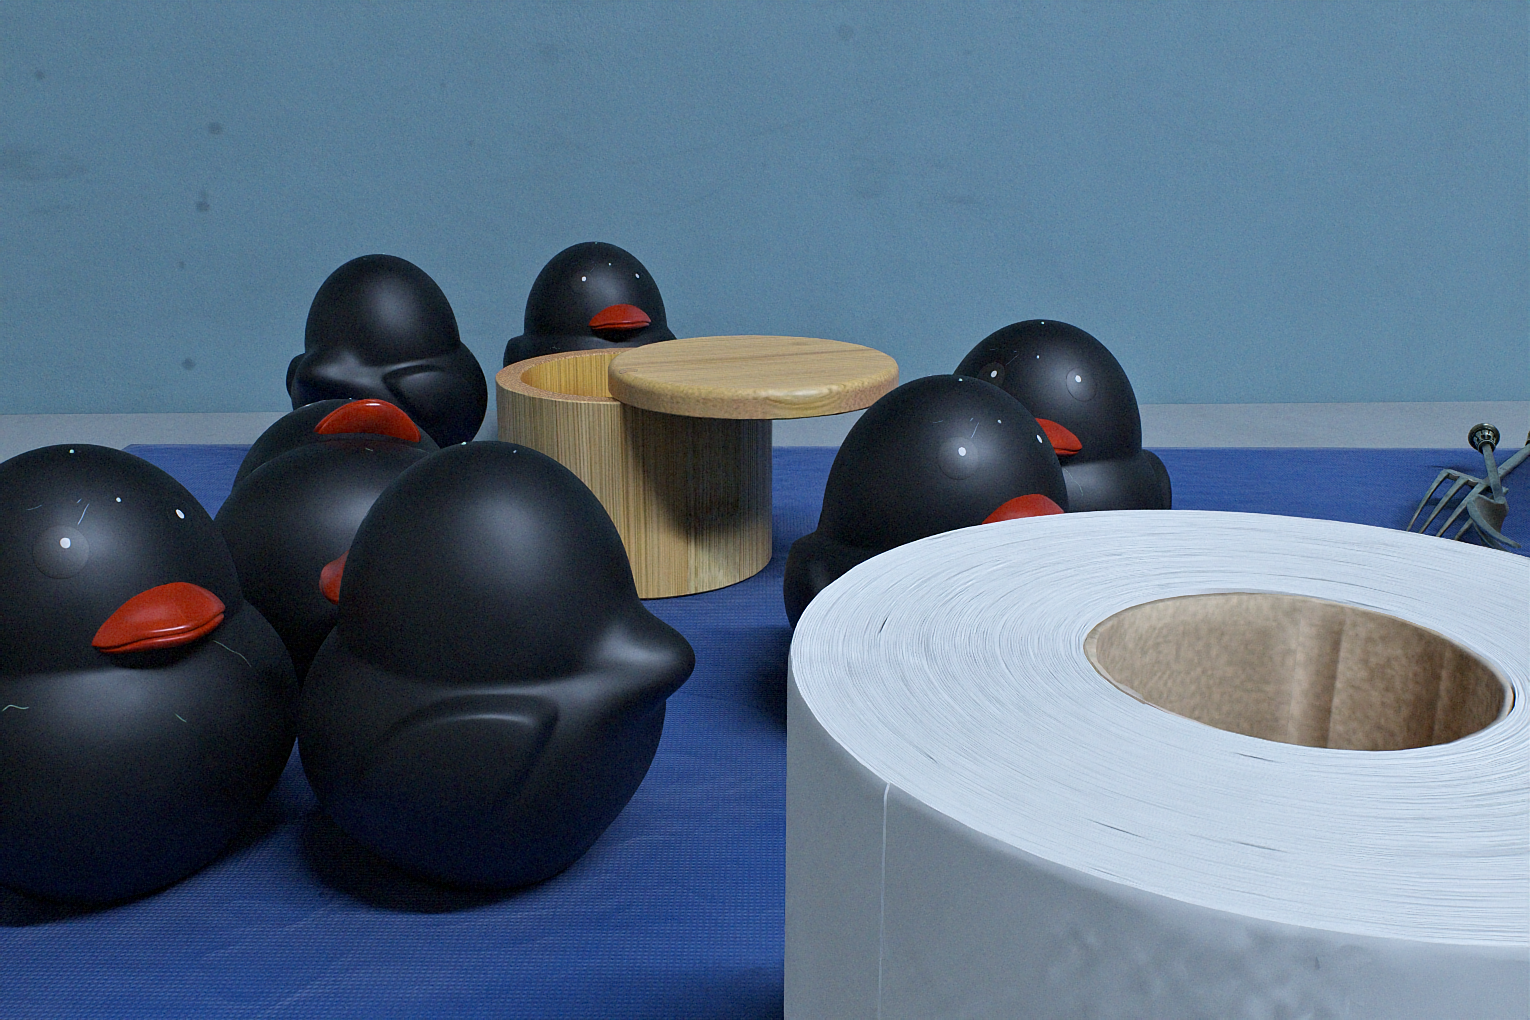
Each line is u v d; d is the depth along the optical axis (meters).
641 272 0.607
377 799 0.267
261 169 0.674
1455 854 0.115
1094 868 0.112
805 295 0.702
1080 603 0.166
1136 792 0.124
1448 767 0.128
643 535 0.447
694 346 0.473
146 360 0.697
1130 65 0.678
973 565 0.178
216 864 0.304
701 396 0.413
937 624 0.160
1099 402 0.407
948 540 0.187
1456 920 0.106
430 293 0.564
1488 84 0.688
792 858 0.150
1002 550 0.183
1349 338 0.720
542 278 0.603
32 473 0.273
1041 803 0.122
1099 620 0.162
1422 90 0.687
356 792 0.270
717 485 0.452
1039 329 0.417
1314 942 0.105
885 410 0.343
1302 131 0.690
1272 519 0.195
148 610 0.269
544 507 0.275
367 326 0.549
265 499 0.341
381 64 0.664
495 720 0.263
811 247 0.696
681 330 0.704
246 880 0.298
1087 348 0.414
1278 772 0.127
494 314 0.698
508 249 0.690
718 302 0.701
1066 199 0.694
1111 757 0.130
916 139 0.683
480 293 0.695
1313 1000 0.106
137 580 0.271
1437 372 0.727
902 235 0.696
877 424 0.341
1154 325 0.714
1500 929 0.105
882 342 0.710
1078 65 0.677
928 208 0.693
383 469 0.349
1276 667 0.171
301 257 0.687
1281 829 0.118
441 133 0.673
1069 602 0.166
